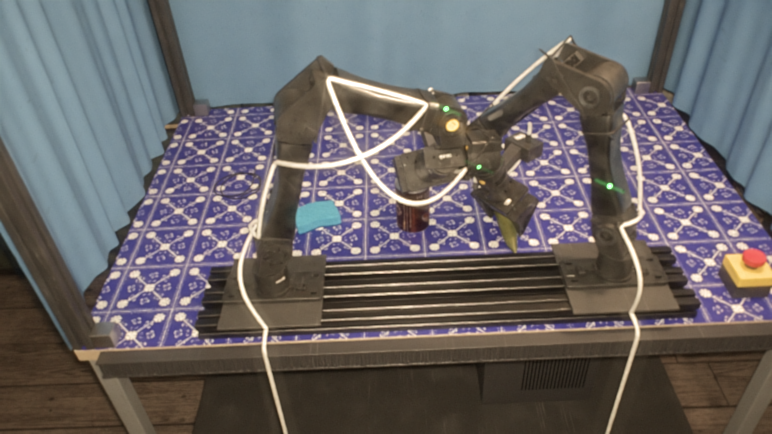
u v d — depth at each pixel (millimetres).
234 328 1146
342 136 1726
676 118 1715
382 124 1765
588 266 1210
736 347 1161
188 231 1440
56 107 1189
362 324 1177
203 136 1762
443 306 1174
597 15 1750
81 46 1298
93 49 1358
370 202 1491
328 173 1593
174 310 1251
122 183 1476
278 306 1182
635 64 1829
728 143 1540
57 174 1190
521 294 1217
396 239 1384
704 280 1245
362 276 1255
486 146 1080
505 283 1208
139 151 1588
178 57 1734
